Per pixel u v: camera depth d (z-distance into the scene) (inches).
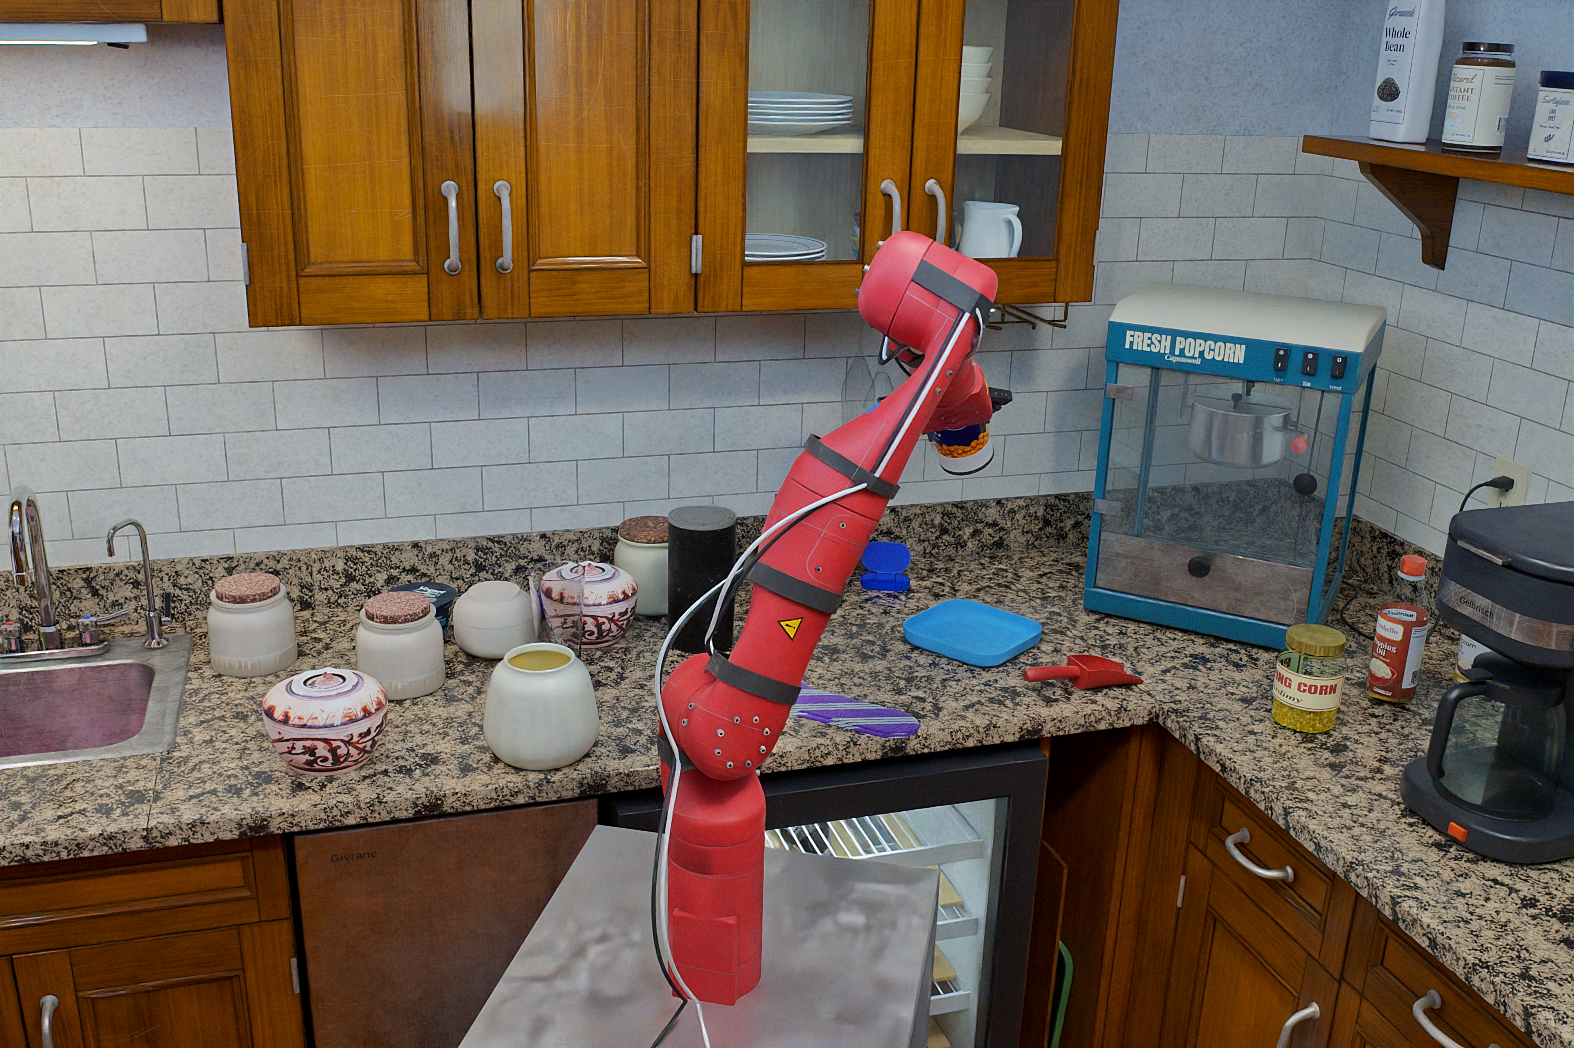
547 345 87.79
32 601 82.85
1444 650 87.72
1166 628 89.75
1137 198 96.71
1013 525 101.40
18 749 79.80
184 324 81.06
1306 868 70.68
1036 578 97.25
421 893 71.01
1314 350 80.37
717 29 72.11
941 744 75.97
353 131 68.75
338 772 69.31
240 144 67.13
